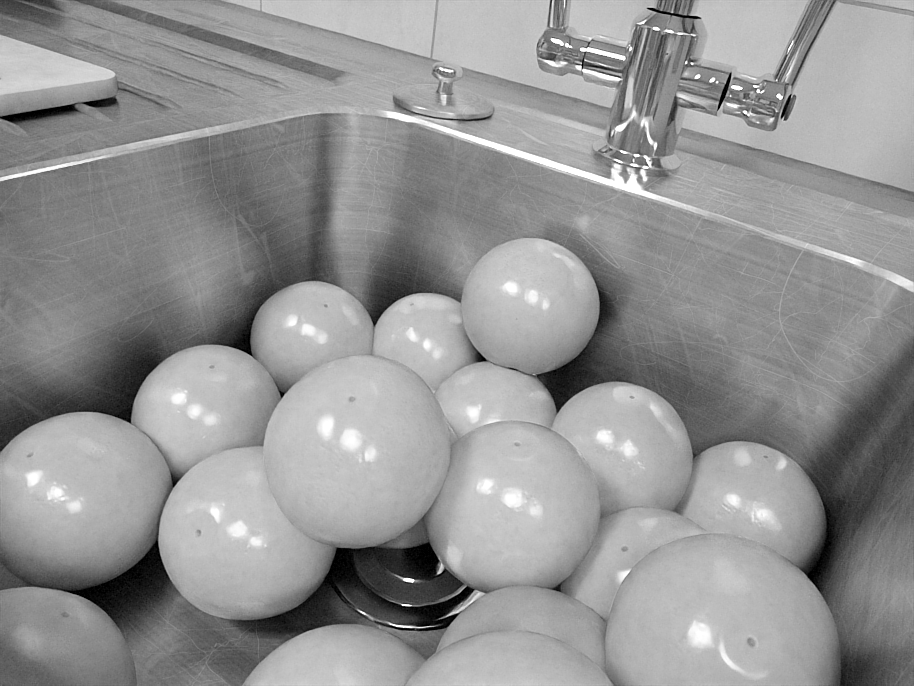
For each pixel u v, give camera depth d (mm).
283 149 412
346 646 227
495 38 563
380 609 323
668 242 377
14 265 300
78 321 334
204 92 440
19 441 288
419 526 321
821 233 359
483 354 383
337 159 445
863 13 432
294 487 248
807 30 345
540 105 518
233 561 271
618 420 331
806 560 324
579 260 379
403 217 462
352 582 333
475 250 442
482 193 426
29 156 301
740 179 420
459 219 440
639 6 497
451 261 454
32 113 365
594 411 339
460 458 284
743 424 390
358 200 462
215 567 271
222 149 375
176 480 336
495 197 422
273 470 256
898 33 427
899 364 324
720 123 500
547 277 357
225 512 275
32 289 310
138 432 314
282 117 405
